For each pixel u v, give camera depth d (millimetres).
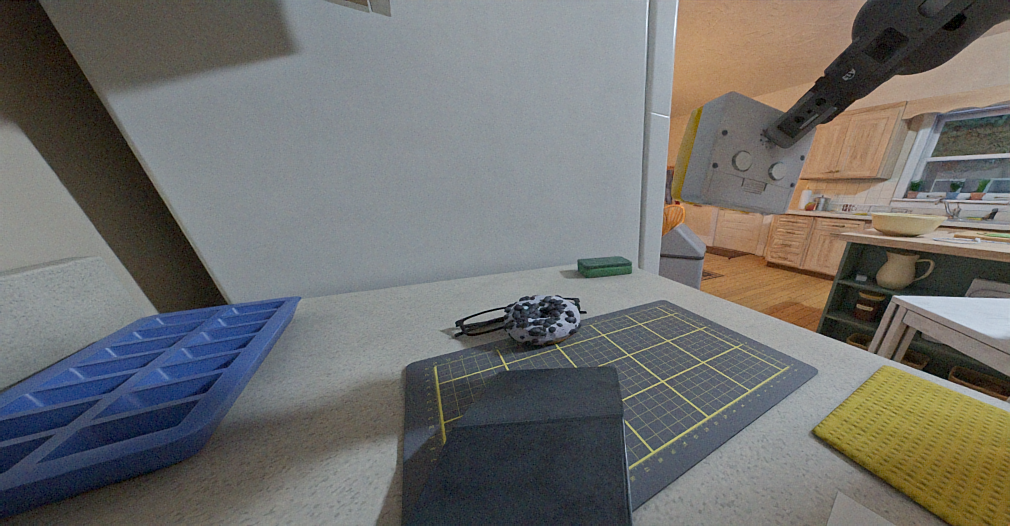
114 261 339
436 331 320
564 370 248
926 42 184
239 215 365
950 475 165
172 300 399
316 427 190
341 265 438
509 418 179
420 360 262
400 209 455
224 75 324
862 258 1450
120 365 217
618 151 636
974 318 469
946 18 137
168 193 330
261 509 142
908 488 157
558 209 604
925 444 185
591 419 178
